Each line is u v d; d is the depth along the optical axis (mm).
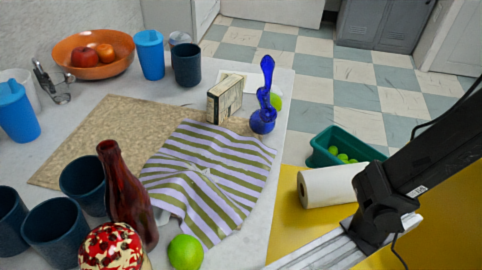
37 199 601
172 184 556
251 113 813
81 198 498
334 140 1701
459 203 680
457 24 2136
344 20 2476
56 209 497
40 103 804
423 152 403
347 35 2551
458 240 653
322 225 914
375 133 1872
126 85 876
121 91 856
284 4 2741
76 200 506
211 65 970
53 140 714
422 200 803
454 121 382
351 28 2504
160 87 877
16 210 474
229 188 634
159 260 527
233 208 572
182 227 565
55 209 496
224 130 737
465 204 663
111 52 922
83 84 871
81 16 1056
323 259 510
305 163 1670
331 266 503
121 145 707
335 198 884
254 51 2507
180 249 488
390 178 433
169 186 552
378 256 845
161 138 729
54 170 648
